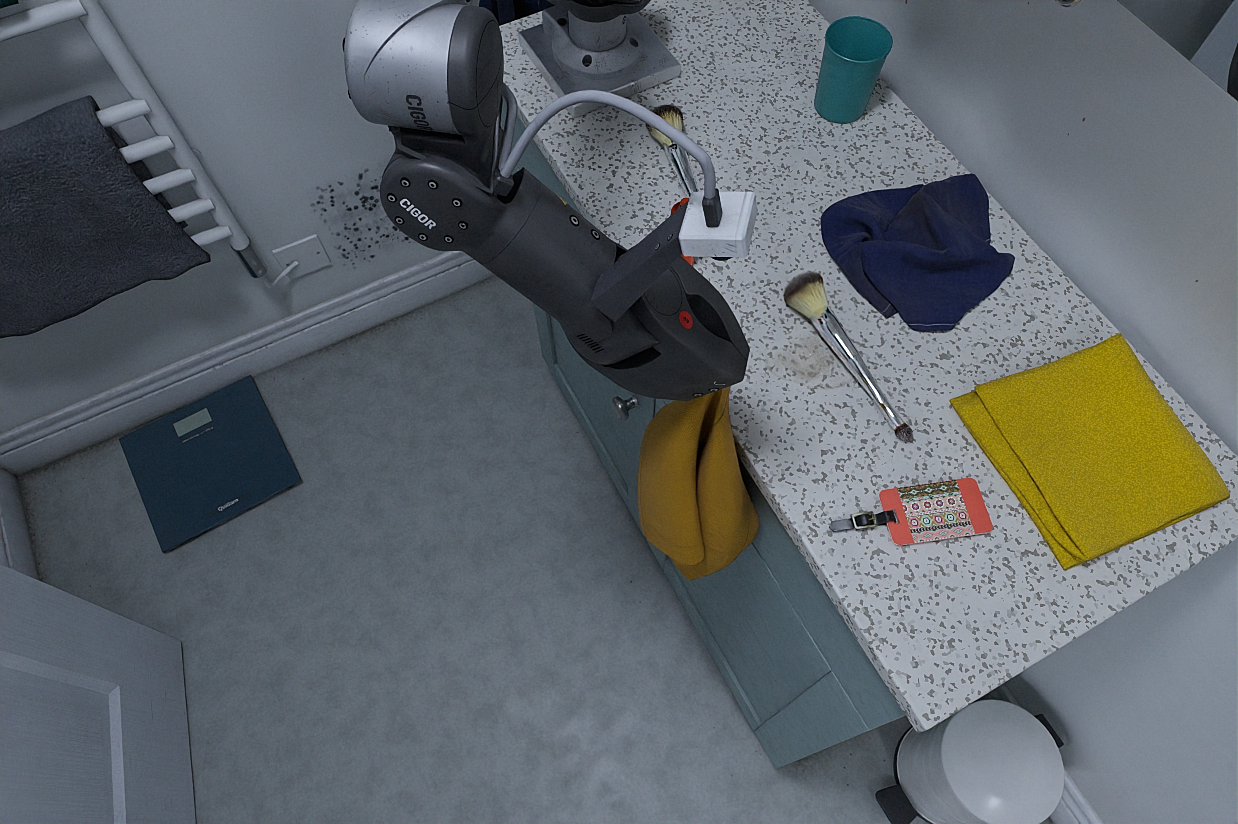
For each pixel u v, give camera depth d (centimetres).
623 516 162.2
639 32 95.9
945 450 75.4
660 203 88.4
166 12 110.7
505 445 169.1
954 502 72.4
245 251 139.7
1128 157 74.5
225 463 164.8
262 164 137.0
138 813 121.8
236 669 149.4
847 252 82.6
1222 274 71.1
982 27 83.0
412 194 47.7
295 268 158.1
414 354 178.9
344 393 174.6
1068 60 75.7
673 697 147.0
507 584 156.2
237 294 157.6
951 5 85.3
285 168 139.8
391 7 42.1
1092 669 112.6
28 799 100.2
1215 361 75.4
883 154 91.4
